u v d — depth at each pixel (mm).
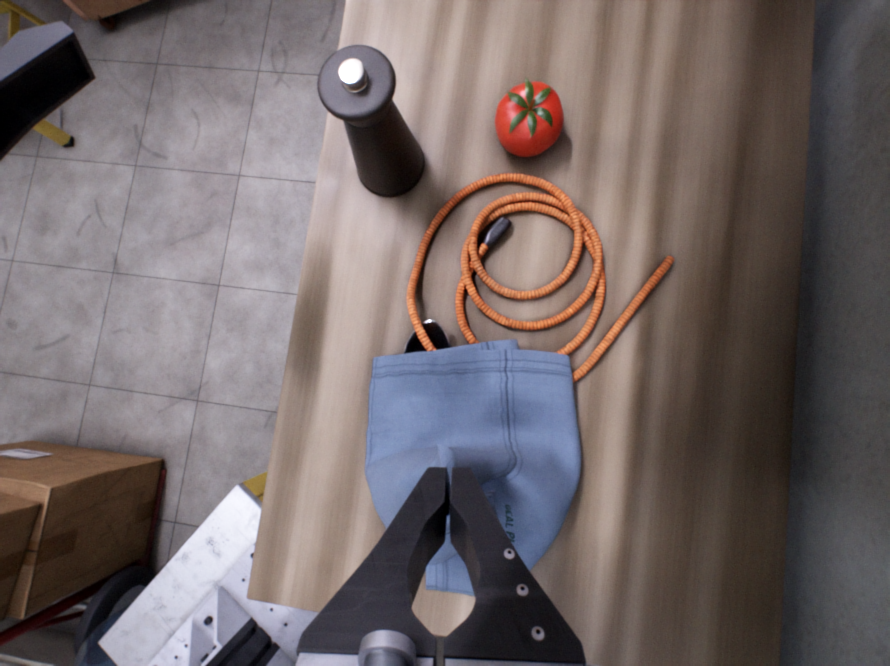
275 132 1208
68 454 1055
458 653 122
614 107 372
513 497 311
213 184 1206
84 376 1176
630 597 330
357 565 349
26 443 1119
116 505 992
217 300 1169
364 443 359
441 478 185
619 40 378
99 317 1191
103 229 1219
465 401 343
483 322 361
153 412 1150
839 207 335
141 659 618
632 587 331
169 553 1106
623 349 350
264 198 1190
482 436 345
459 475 186
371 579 142
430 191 377
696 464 336
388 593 138
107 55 1278
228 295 1168
